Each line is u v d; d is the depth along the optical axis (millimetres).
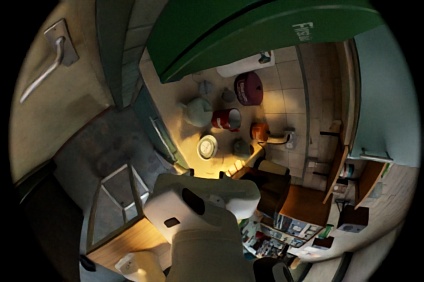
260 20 60
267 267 69
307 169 716
